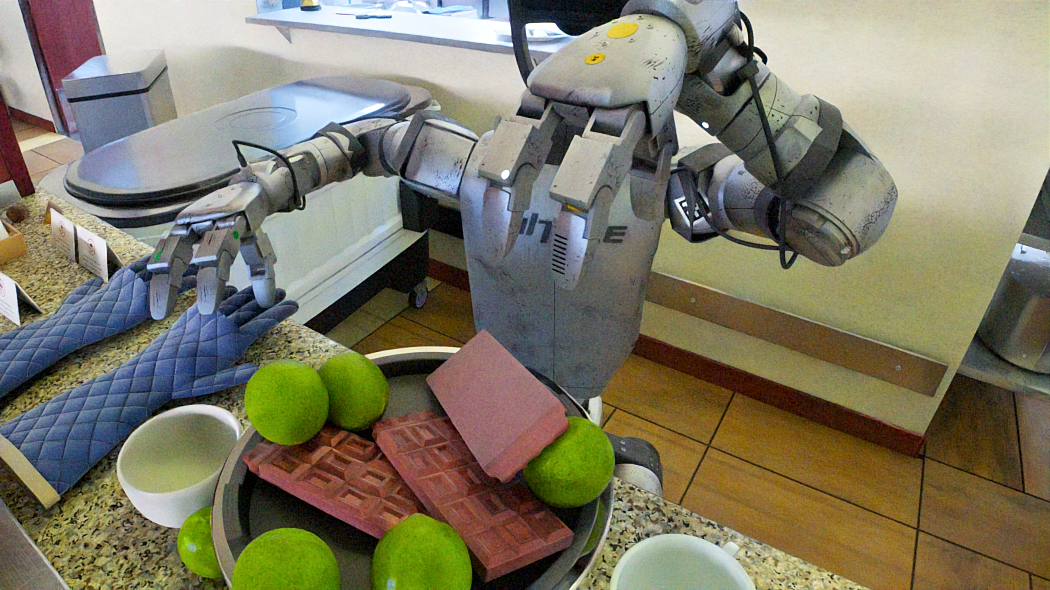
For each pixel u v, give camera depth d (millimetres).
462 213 627
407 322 2268
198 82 2871
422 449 388
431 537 294
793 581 450
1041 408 1879
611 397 1943
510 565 313
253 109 1726
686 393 1961
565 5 496
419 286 2267
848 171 394
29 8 3733
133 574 439
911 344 1585
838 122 382
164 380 595
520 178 346
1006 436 1774
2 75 4455
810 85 1446
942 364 1530
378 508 352
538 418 358
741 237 1732
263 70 2555
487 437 372
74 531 467
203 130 1564
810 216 398
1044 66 1148
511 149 344
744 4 1444
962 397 1935
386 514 351
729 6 361
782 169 393
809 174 390
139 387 583
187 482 508
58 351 631
